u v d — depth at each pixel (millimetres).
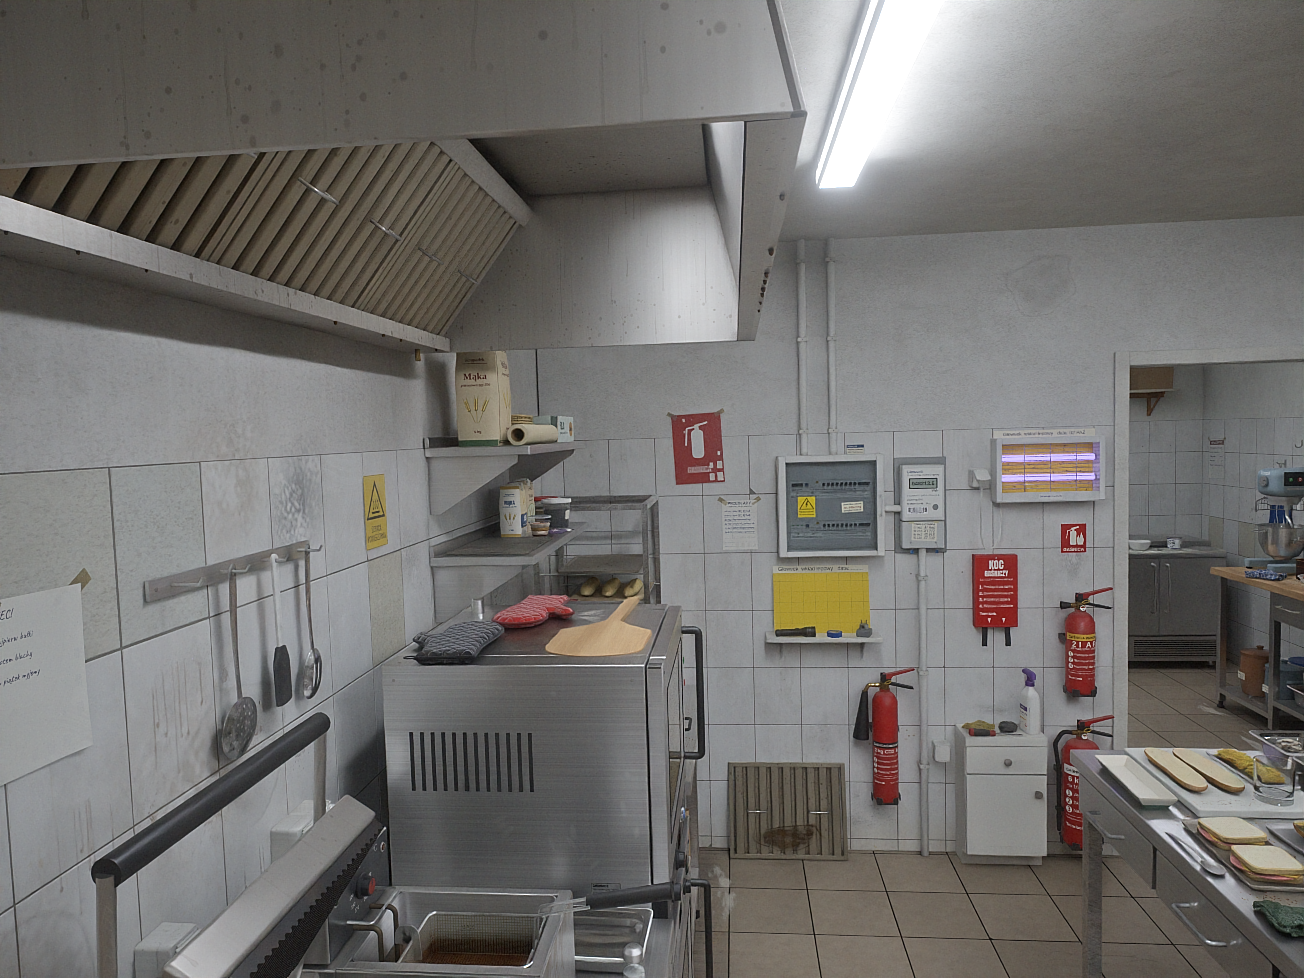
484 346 2260
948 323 3554
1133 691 5788
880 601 3652
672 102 626
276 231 1337
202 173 1120
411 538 2247
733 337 2195
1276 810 2022
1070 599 3575
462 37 638
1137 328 3484
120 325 1200
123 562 1190
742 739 3749
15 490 1014
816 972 2901
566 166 1986
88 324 1140
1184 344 3470
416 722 1729
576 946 1597
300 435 1691
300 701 1661
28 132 676
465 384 2372
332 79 650
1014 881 3439
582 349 3709
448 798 1733
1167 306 3467
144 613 1230
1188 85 2028
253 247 1316
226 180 1168
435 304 2065
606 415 3718
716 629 3728
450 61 640
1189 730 5038
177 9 658
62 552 1083
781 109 619
